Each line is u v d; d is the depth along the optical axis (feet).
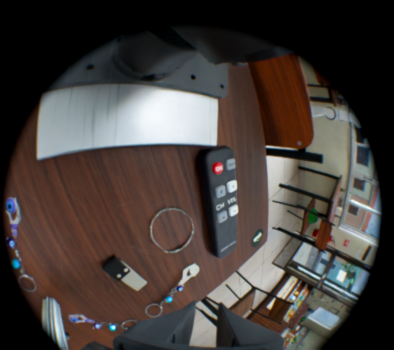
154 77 0.350
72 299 0.505
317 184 6.846
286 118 0.897
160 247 0.685
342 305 7.187
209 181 0.660
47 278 0.423
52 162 0.361
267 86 0.833
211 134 0.593
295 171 6.980
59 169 0.383
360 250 5.425
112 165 0.486
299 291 10.365
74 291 0.506
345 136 4.303
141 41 0.194
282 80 0.729
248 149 0.824
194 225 0.766
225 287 6.200
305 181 7.424
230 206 0.772
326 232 4.559
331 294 5.302
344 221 6.274
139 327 0.195
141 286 0.687
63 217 0.431
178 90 0.460
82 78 0.259
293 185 7.217
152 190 0.597
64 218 0.434
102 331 0.633
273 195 6.137
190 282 0.883
